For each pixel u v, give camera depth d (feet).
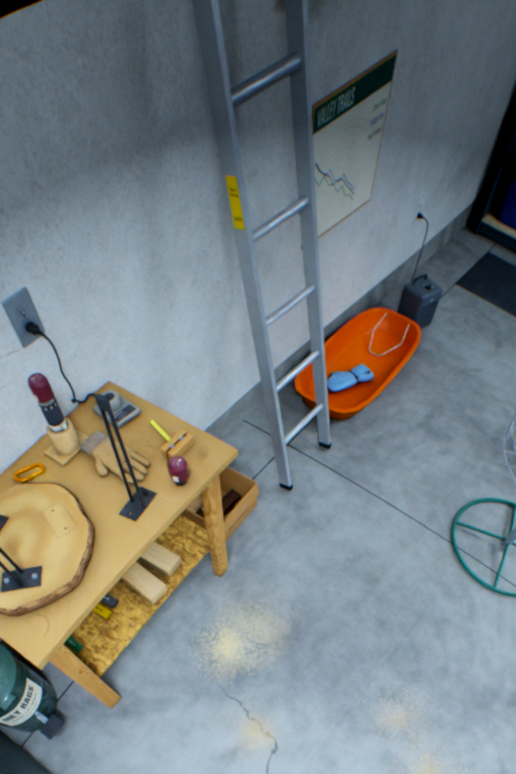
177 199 3.991
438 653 6.965
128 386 5.078
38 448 4.364
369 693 6.683
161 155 3.625
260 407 7.973
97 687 5.473
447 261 10.001
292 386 8.201
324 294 7.309
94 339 4.245
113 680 6.361
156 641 6.577
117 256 3.861
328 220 6.044
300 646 6.772
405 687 6.763
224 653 6.628
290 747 6.362
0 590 3.766
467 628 7.133
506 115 8.821
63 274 3.561
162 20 3.089
